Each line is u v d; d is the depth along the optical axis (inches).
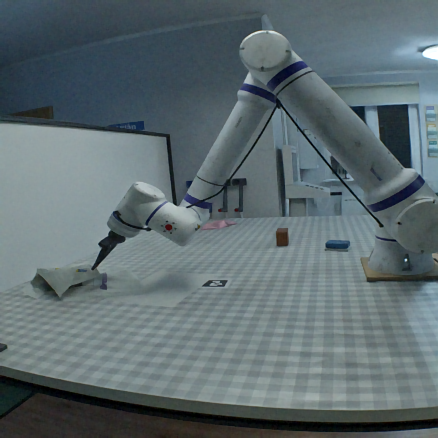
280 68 33.65
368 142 33.48
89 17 88.55
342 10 91.89
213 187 44.03
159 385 23.18
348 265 47.81
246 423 21.18
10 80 121.80
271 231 75.21
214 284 44.19
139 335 31.22
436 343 24.93
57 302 40.24
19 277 47.43
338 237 65.20
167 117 108.13
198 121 105.79
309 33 112.92
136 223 41.52
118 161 73.60
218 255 58.32
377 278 40.64
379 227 42.58
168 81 105.98
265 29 100.92
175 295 41.08
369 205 35.48
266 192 104.22
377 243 43.33
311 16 97.31
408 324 28.91
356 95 173.70
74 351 28.37
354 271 45.04
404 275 40.13
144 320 34.49
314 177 187.90
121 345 29.38
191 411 21.57
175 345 29.06
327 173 190.20
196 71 103.14
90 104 114.39
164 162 94.96
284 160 103.88
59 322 34.49
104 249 43.55
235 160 43.60
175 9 89.13
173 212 40.48
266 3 87.68
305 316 33.02
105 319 35.05
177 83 105.35
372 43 122.70
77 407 58.70
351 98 174.68
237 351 27.45
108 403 23.90
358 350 25.76
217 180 43.77
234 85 100.99
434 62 145.66
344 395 20.34
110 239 42.81
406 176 32.96
